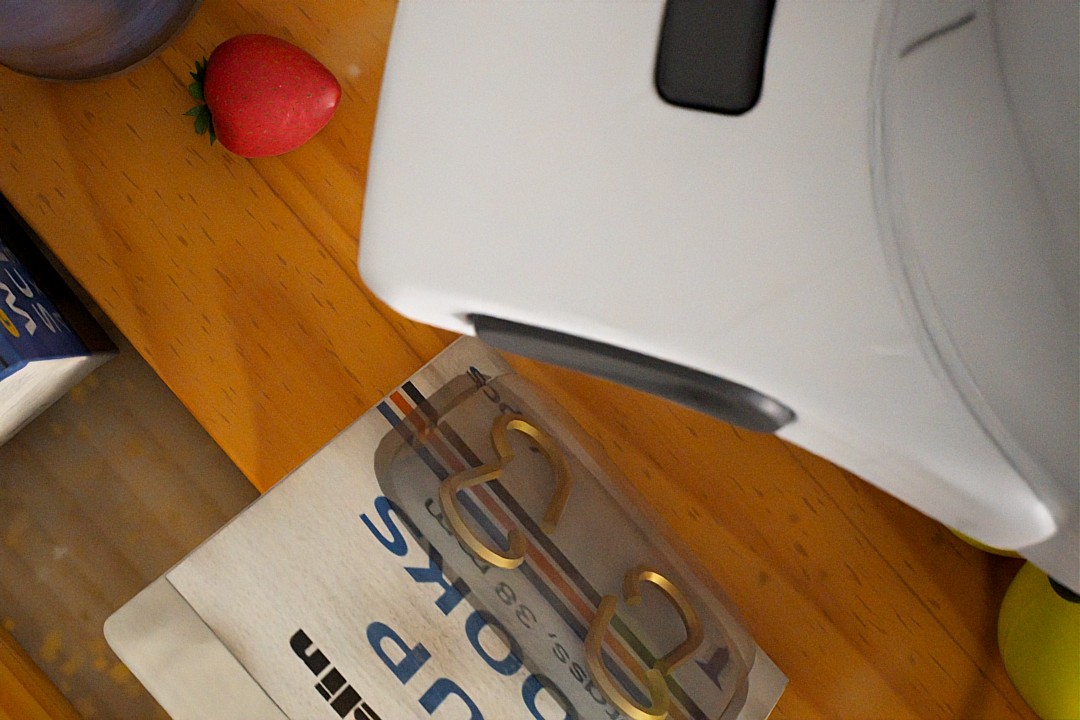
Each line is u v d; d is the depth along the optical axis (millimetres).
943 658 547
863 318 241
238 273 558
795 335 243
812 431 260
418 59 261
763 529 550
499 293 254
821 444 265
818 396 242
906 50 229
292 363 558
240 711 419
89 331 588
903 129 228
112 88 560
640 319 249
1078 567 254
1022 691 498
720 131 248
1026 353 217
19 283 552
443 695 460
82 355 562
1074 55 162
